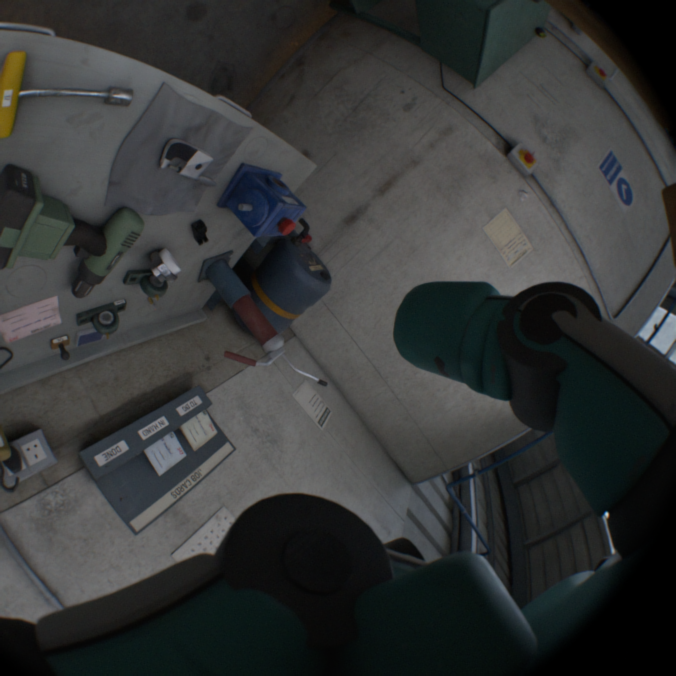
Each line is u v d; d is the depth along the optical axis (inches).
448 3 10.65
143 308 27.77
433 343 2.16
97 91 6.84
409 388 45.40
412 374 44.60
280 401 40.55
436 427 43.67
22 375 16.94
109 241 14.07
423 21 17.53
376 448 48.86
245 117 14.74
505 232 30.56
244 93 43.77
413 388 44.97
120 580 11.98
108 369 25.38
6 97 3.54
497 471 128.71
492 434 37.29
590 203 18.96
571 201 21.57
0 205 5.93
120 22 15.99
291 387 44.40
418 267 40.20
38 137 6.72
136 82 8.09
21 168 6.96
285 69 40.91
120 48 20.25
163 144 12.72
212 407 31.90
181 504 21.26
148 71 7.93
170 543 17.60
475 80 21.92
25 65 3.38
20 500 10.87
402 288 42.48
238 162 18.62
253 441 32.45
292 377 46.29
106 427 21.42
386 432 49.67
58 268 14.15
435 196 35.64
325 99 39.65
